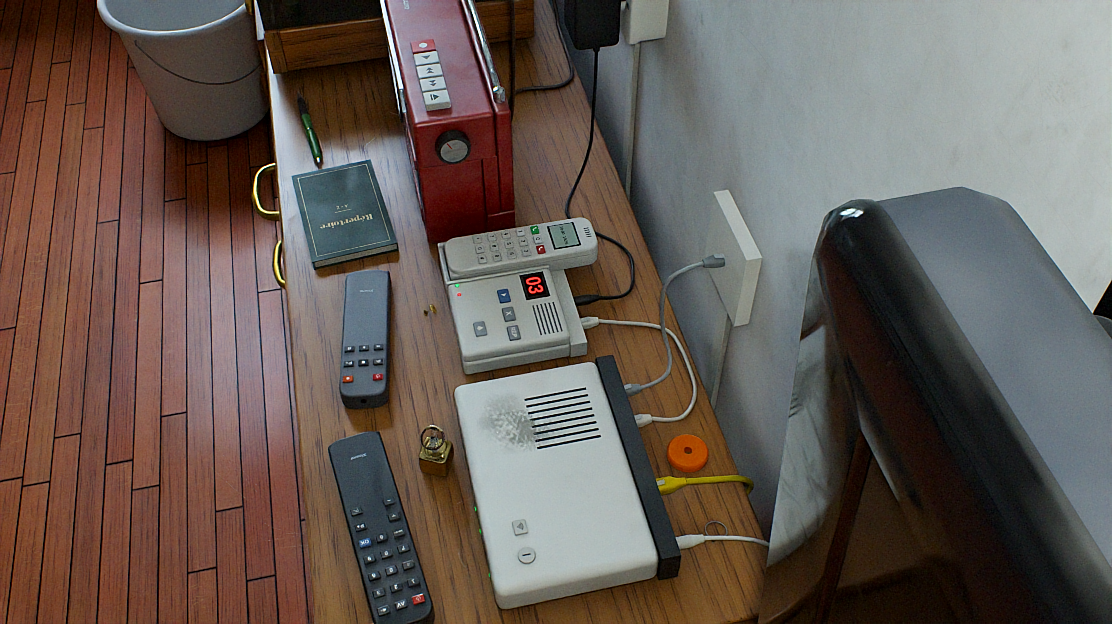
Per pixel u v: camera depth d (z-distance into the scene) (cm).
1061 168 46.1
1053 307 30.2
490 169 106.3
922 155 57.5
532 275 104.9
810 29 68.7
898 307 30.6
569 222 108.4
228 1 210.6
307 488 93.4
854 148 65.4
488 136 103.1
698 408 98.7
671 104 102.2
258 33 142.7
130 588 147.0
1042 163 47.4
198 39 189.2
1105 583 24.6
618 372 96.2
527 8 131.9
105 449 162.1
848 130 65.8
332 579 87.6
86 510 155.2
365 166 119.5
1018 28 47.4
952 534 28.7
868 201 33.5
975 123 52.0
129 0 202.0
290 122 126.5
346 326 102.8
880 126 61.6
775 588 51.0
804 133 72.5
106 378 171.1
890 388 30.8
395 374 101.6
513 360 100.7
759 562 88.3
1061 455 27.1
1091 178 44.3
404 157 122.2
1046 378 28.6
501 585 82.7
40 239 192.0
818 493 40.1
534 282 104.3
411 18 111.7
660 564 84.8
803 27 69.7
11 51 229.7
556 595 84.6
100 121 213.9
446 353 103.2
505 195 109.4
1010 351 29.3
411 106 102.1
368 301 104.9
